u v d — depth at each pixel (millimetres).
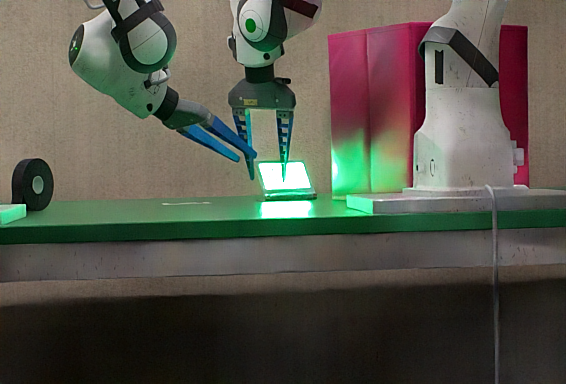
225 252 2044
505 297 3569
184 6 3514
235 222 2035
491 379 3570
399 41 2611
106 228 2022
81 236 2020
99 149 3507
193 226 2031
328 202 2666
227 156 2834
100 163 3507
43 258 2026
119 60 2638
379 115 2673
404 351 3556
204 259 2042
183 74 3516
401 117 2615
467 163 2103
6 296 3498
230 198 3123
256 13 2606
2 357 3500
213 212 2320
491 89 2192
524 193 2098
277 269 2050
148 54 2550
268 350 3537
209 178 3523
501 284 3568
